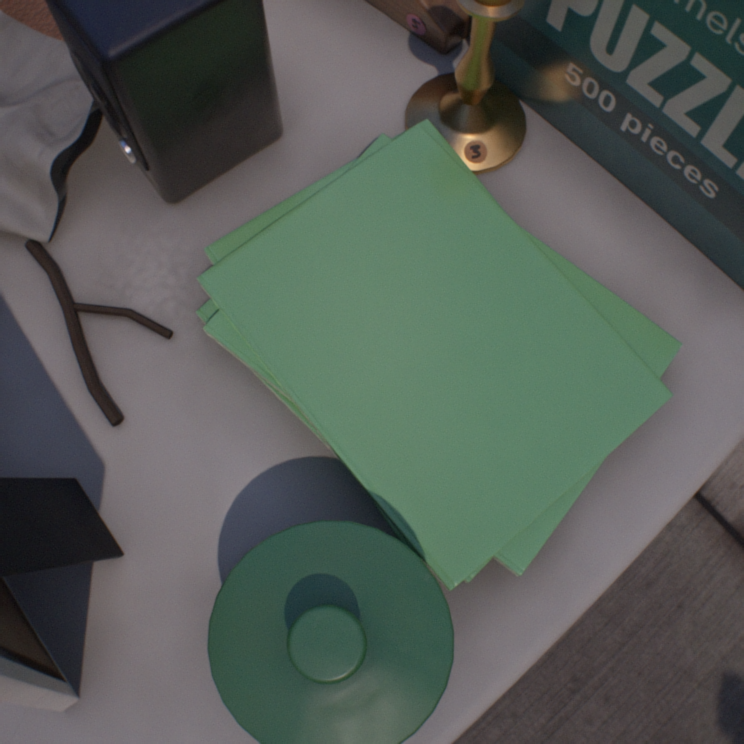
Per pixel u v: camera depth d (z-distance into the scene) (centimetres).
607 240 52.7
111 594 45.8
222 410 49.1
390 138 51.7
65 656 44.6
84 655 44.7
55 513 42.9
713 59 39.5
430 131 52.9
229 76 45.2
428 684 35.9
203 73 43.5
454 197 49.4
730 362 50.3
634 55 43.9
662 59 42.4
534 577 46.3
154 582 46.0
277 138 54.1
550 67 50.5
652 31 41.4
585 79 48.8
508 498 44.0
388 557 37.6
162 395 49.4
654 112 46.2
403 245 48.4
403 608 36.7
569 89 50.8
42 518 41.5
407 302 47.3
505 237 48.6
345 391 45.7
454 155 52.4
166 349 50.2
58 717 43.5
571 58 48.3
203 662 44.7
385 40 57.4
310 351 46.4
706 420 49.2
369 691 35.4
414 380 46.0
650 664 114.2
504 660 44.9
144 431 48.7
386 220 48.9
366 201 49.3
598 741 110.9
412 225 48.8
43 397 49.2
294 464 48.2
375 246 48.4
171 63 41.1
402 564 37.5
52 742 43.1
